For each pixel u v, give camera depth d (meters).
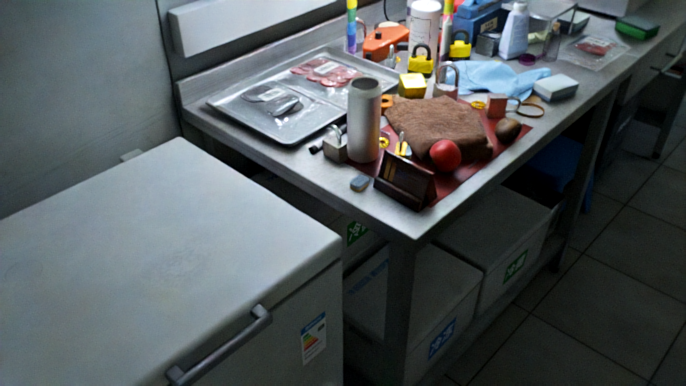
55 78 1.159
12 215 1.113
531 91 1.440
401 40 1.604
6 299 0.946
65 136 1.227
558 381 1.792
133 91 1.300
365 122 1.131
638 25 1.679
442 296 1.530
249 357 1.009
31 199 1.230
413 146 1.205
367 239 1.656
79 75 1.193
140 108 1.332
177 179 1.200
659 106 2.675
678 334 1.930
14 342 0.879
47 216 1.109
